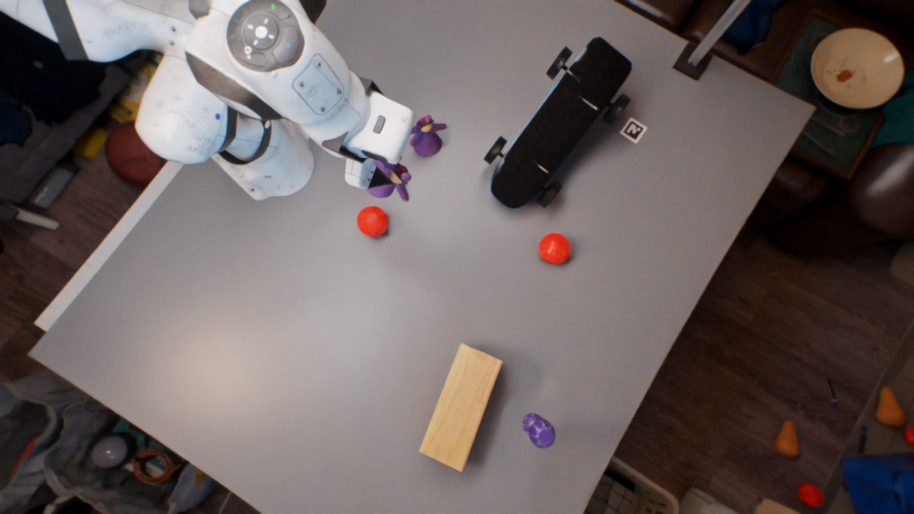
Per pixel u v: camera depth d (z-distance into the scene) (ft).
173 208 3.739
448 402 3.219
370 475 3.432
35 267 6.516
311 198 3.746
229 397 3.522
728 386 6.225
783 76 5.071
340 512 3.399
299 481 3.432
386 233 3.700
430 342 3.569
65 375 3.558
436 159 3.789
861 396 6.206
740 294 6.400
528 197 3.544
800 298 6.389
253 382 3.536
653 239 3.678
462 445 3.174
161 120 2.504
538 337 3.569
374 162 2.676
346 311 3.609
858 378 6.238
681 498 6.029
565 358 3.545
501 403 3.499
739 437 6.133
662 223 3.696
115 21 2.387
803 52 5.120
